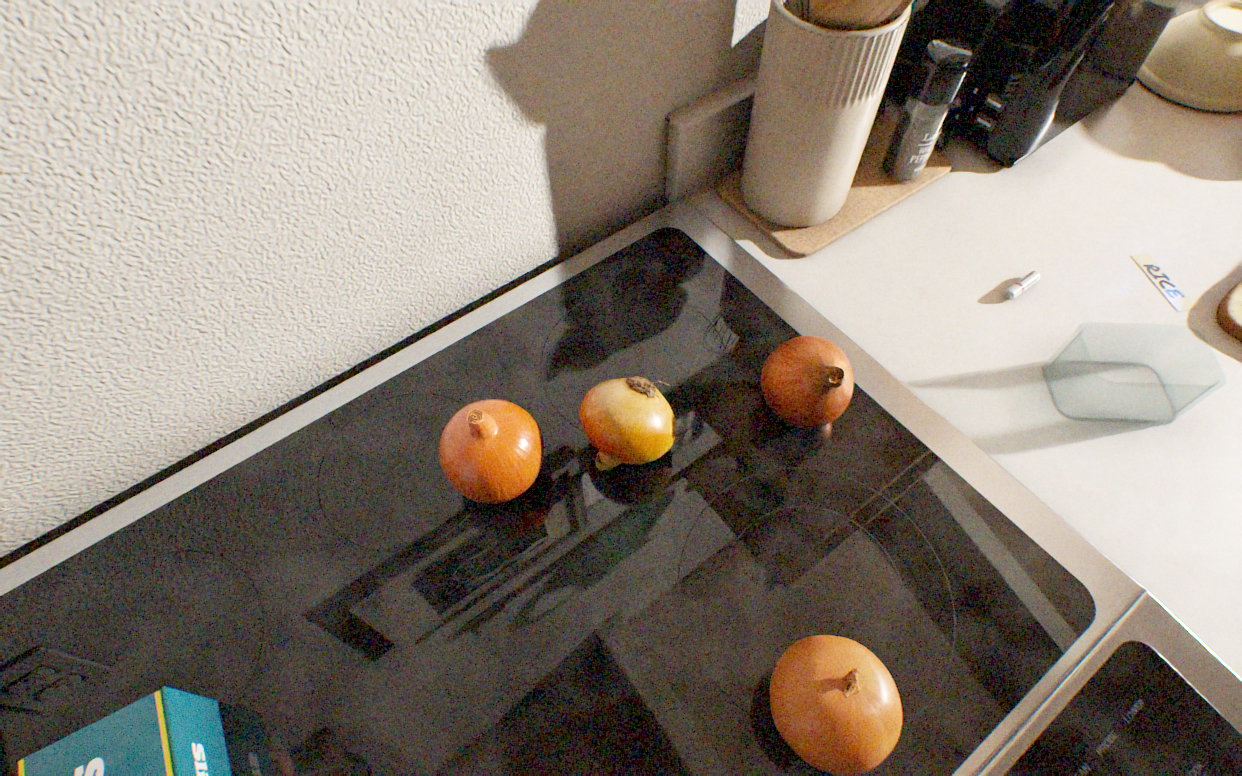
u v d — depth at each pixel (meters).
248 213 0.466
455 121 0.517
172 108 0.394
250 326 0.530
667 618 0.484
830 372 0.496
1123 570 0.499
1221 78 0.784
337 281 0.552
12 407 0.457
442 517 0.530
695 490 0.539
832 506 0.529
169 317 0.483
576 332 0.628
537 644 0.476
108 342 0.468
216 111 0.410
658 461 0.553
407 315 0.629
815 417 0.528
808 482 0.541
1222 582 0.503
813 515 0.525
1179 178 0.746
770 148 0.638
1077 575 0.497
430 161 0.528
